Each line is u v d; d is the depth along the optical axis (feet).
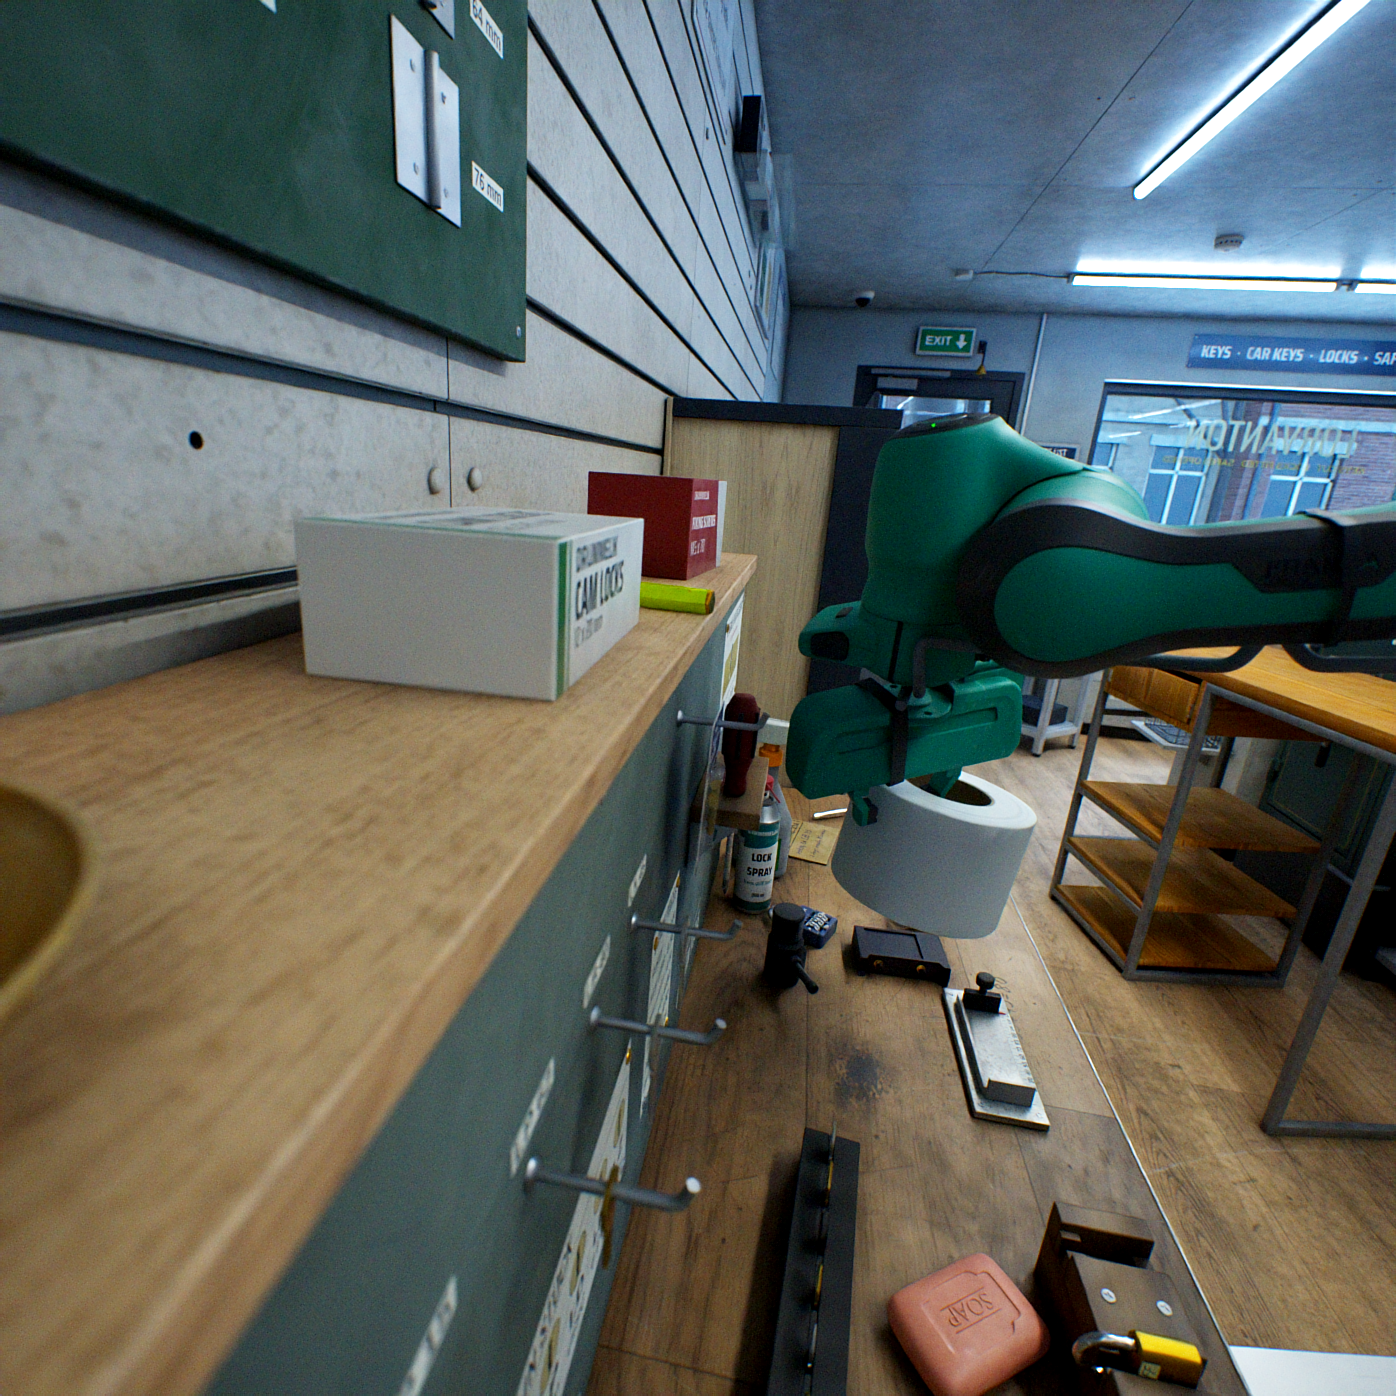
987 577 1.323
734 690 3.142
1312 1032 5.388
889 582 1.696
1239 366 13.861
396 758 0.768
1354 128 6.740
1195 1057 6.428
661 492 2.155
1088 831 10.710
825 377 15.191
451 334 1.621
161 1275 0.278
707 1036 1.081
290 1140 0.337
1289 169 7.622
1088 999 7.083
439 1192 0.604
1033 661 1.339
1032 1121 2.123
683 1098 2.149
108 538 0.924
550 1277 1.034
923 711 1.866
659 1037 1.094
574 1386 1.321
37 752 0.722
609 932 1.161
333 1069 0.376
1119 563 1.217
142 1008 0.408
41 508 0.839
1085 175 8.093
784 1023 2.475
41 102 0.736
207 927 0.480
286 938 0.474
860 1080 2.252
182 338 1.000
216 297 1.043
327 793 0.678
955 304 13.982
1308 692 5.905
